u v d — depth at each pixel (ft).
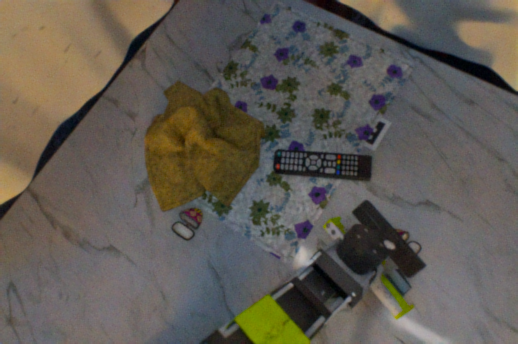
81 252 2.877
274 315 1.553
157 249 2.815
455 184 2.696
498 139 2.752
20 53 2.593
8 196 3.051
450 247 2.579
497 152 2.726
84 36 2.879
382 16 3.024
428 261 2.570
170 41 3.341
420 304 2.499
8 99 2.709
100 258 2.846
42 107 2.991
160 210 2.900
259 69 3.137
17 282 2.868
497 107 2.821
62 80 2.967
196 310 2.656
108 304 2.740
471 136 2.782
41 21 2.556
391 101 2.919
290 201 2.787
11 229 3.000
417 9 2.770
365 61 3.044
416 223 2.650
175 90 3.129
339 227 2.394
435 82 2.937
